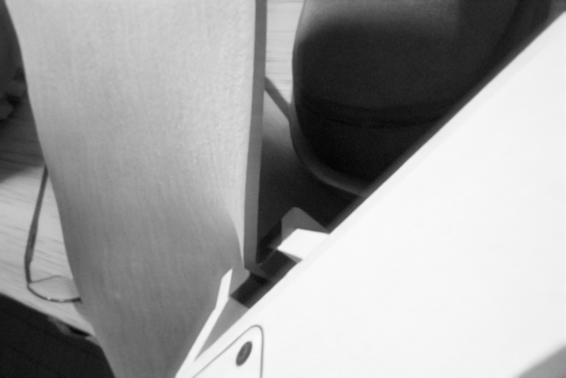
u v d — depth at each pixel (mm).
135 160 151
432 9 115
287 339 53
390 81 120
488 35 118
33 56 170
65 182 172
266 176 199
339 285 52
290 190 196
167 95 126
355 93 125
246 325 66
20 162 310
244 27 91
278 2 232
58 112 166
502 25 121
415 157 58
